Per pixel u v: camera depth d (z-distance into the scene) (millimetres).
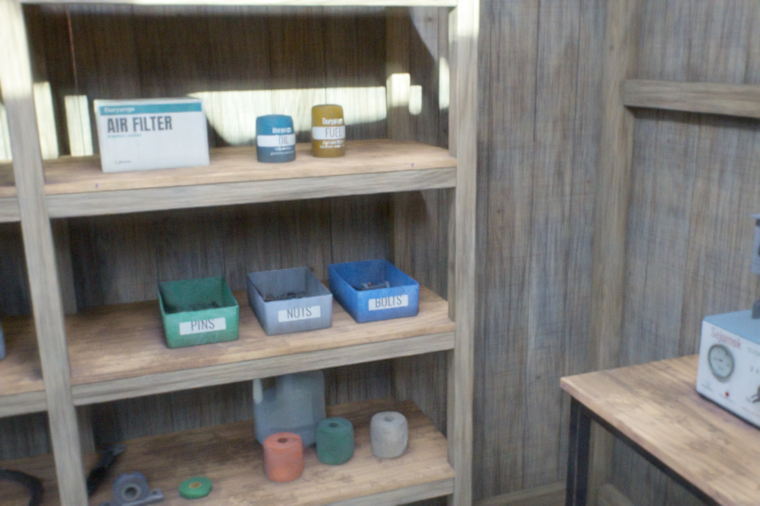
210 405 2016
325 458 1773
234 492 1672
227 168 1474
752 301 1819
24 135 1283
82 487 1462
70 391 1411
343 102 1941
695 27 1905
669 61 2006
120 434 1953
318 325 1624
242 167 1484
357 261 1875
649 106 2032
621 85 2122
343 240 2030
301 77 1890
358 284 1886
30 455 1889
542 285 2277
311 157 1612
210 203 1416
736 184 1829
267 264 1976
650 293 2176
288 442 1714
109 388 1436
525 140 2141
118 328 1655
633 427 1433
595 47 2145
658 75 2052
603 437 2407
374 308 1657
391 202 1973
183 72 1795
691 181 1973
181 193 1394
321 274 2032
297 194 1468
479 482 2373
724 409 1498
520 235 2210
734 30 1788
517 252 2220
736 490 1223
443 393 2251
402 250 1993
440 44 1991
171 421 1991
